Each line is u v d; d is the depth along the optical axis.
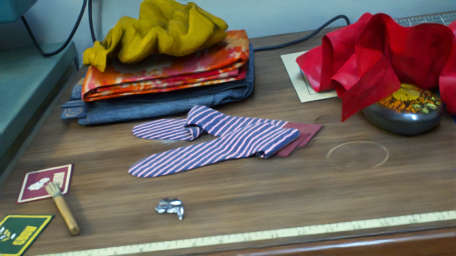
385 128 0.770
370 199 0.660
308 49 1.071
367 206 0.650
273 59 1.054
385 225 0.617
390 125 0.758
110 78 0.914
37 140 0.912
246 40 0.977
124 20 0.953
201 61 0.941
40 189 0.781
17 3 0.984
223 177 0.743
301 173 0.725
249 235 0.636
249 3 1.161
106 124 0.925
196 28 0.904
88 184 0.777
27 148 0.893
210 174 0.754
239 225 0.654
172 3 0.974
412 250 0.601
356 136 0.782
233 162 0.771
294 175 0.724
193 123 0.838
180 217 0.677
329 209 0.655
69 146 0.878
